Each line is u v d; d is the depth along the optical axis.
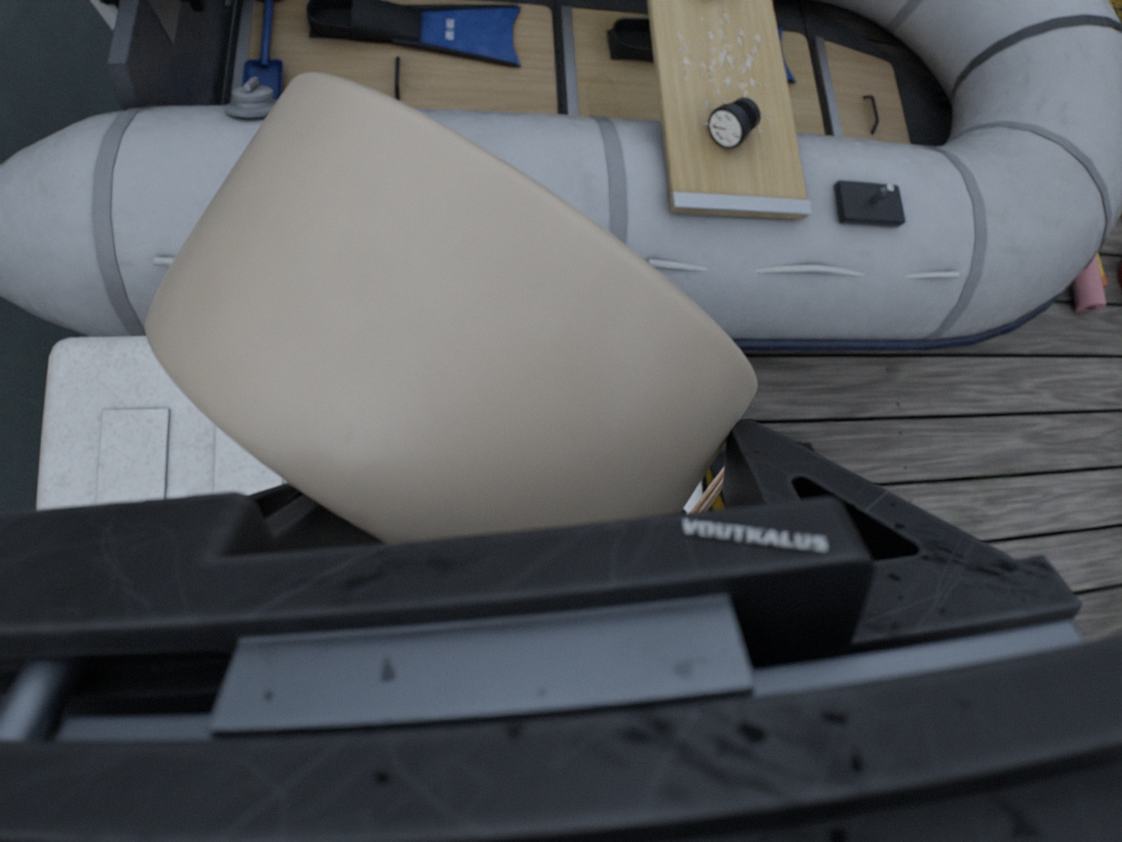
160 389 0.454
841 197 0.831
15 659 0.057
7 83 1.467
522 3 1.213
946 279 0.899
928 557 0.077
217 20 1.033
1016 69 1.036
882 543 0.084
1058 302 1.325
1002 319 0.990
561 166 0.787
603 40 1.212
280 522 0.072
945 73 1.210
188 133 0.726
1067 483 1.220
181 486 0.444
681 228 0.810
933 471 1.172
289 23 1.113
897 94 1.311
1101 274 1.316
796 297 0.880
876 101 1.297
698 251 0.823
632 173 0.800
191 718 0.050
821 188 0.843
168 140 0.718
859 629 0.070
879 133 1.281
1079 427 1.252
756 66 0.843
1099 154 0.940
